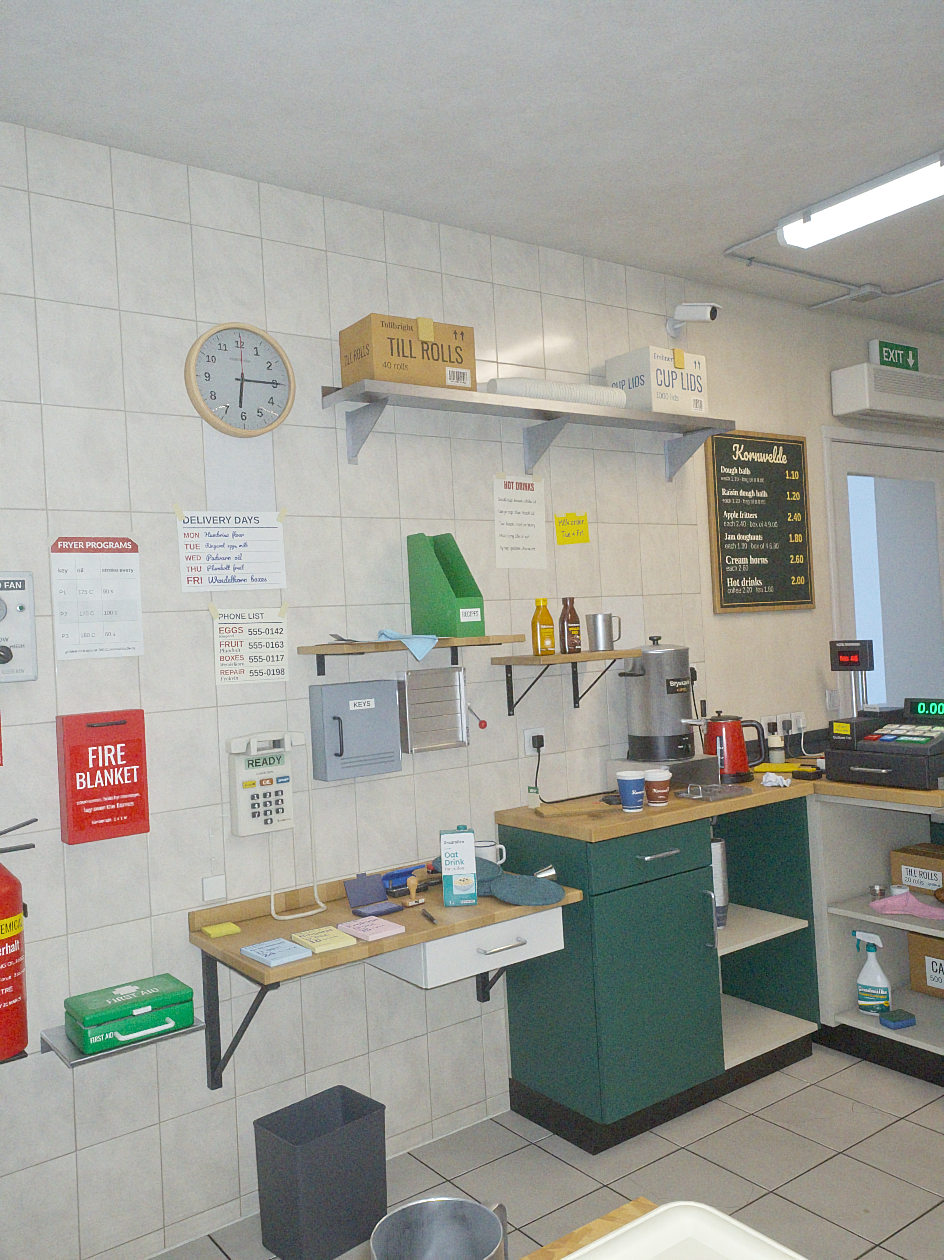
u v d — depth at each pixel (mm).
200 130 2572
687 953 3107
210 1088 2660
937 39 2356
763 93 2544
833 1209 2626
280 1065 2803
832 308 4375
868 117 2702
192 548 2709
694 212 3255
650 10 2174
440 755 3146
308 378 2933
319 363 2956
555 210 3176
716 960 3180
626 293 3694
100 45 2197
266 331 2865
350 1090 2749
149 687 2633
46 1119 2454
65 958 2490
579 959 2953
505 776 3289
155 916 2621
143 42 2193
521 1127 3124
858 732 3438
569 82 2439
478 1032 3188
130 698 2604
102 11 2082
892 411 4349
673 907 3081
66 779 2436
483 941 2666
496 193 3029
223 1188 2698
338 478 2979
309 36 2199
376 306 3076
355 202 3039
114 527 2597
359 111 2518
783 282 3993
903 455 4685
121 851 2577
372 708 2914
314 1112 2724
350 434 3000
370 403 2909
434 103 2499
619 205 3166
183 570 2692
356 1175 2572
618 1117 2918
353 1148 2568
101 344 2597
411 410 3134
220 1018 2709
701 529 3875
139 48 2214
